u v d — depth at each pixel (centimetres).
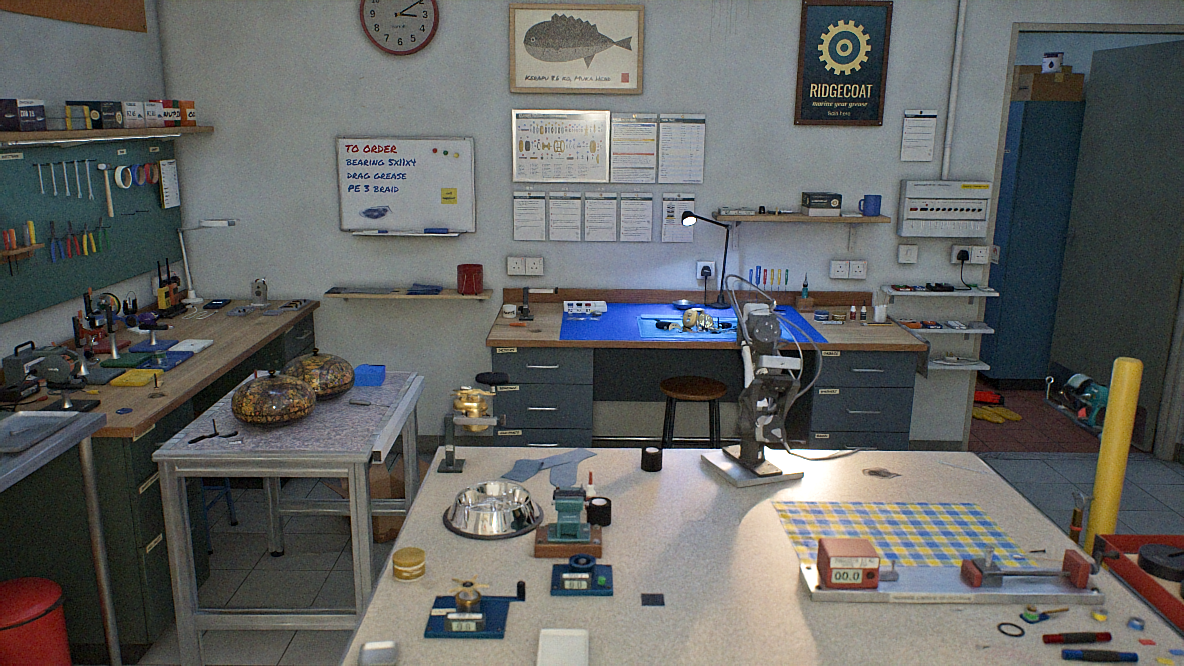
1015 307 555.5
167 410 275.8
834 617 163.0
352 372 302.2
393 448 451.2
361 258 427.7
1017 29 402.9
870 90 407.6
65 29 330.3
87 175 340.8
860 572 167.7
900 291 416.8
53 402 271.1
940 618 163.1
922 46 404.2
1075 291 529.0
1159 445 457.2
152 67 395.9
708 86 408.4
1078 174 526.6
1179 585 174.7
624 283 430.9
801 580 175.5
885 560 184.0
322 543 357.3
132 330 364.3
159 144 397.3
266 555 347.1
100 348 332.4
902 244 425.3
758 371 205.0
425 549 186.5
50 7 320.4
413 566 173.0
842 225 424.2
